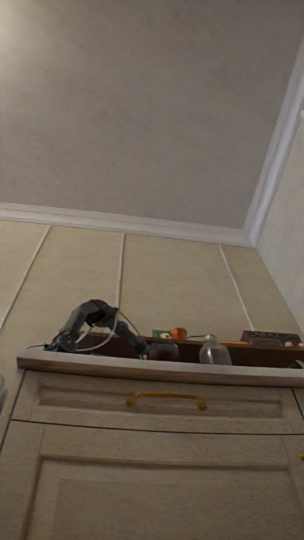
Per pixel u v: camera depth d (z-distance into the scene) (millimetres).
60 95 2196
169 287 2139
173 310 1951
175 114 2288
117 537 546
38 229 2540
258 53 2071
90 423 731
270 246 2506
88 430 716
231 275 2348
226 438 742
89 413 753
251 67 2120
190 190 2602
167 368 849
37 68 2095
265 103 2249
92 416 747
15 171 2480
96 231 2637
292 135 2284
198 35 2012
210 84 2180
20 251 2249
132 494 612
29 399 758
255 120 2315
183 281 2218
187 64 2108
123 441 705
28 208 2628
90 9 1918
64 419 730
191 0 1903
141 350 1297
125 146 2406
